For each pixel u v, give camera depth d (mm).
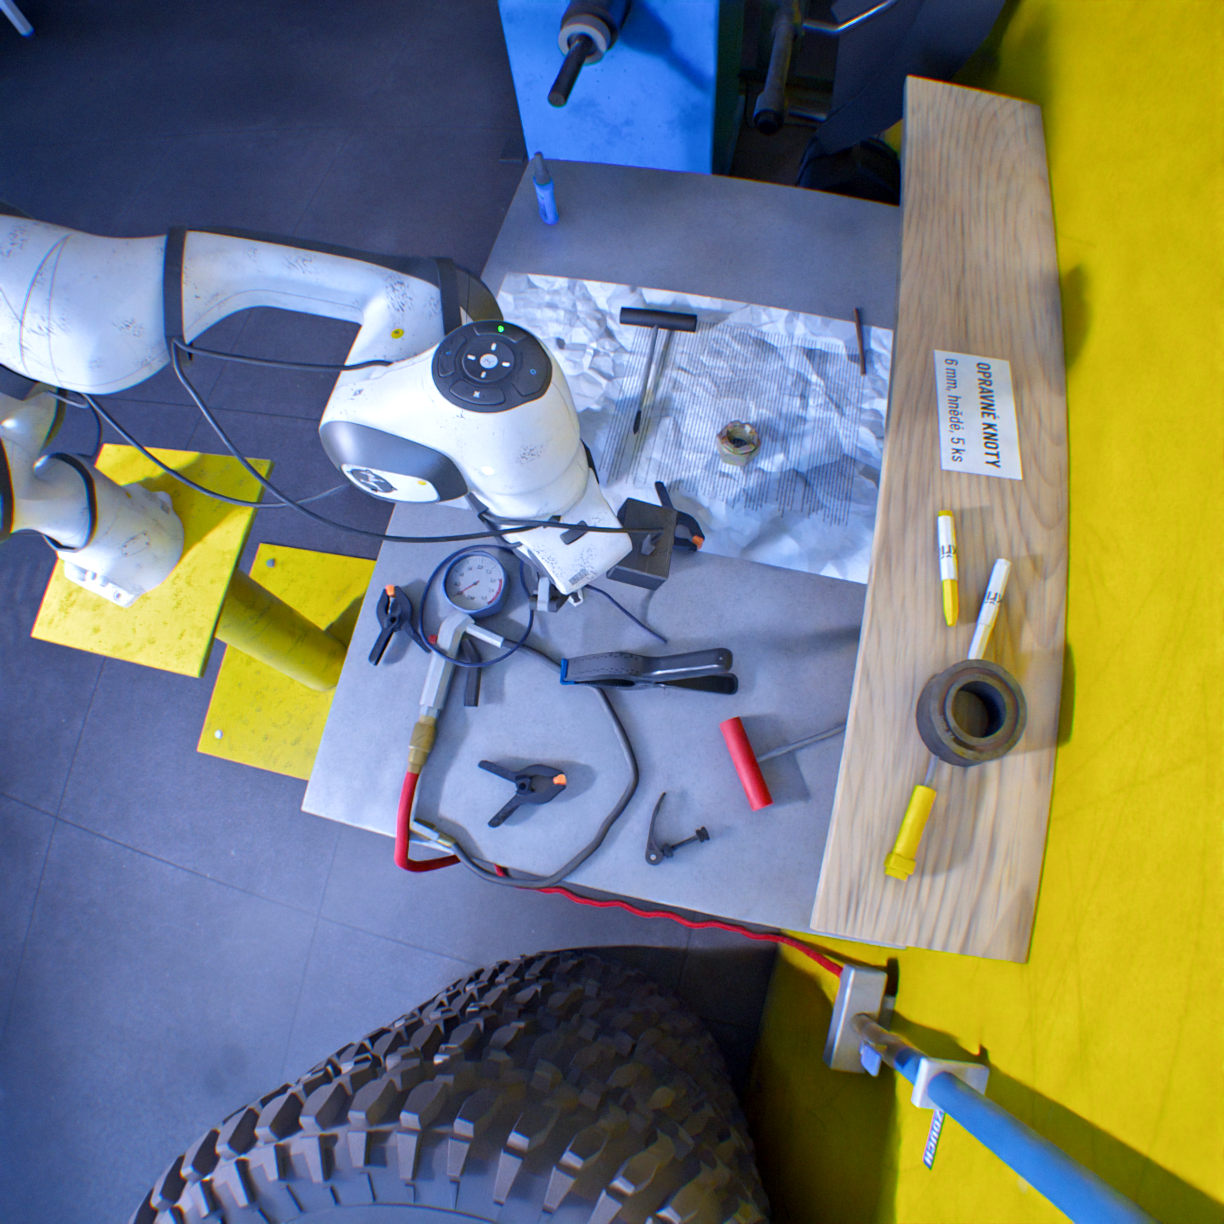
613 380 892
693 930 1555
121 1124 1494
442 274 516
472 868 741
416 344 503
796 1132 960
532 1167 541
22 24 2727
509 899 1599
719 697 780
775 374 880
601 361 901
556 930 1575
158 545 1034
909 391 617
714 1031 1492
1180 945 326
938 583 569
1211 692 351
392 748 789
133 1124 1493
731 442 859
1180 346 422
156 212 2300
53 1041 1556
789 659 785
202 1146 569
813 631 792
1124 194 512
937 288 647
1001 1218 403
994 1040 500
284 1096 597
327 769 788
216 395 2028
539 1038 805
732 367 887
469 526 853
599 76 1614
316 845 1658
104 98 2570
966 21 855
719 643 795
